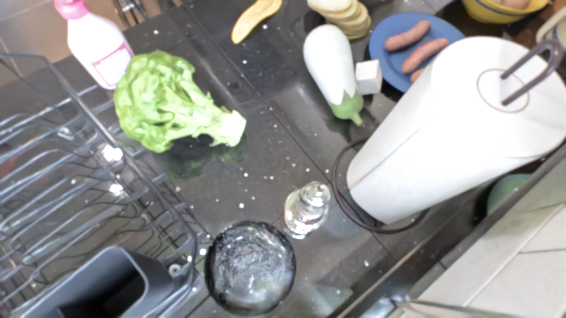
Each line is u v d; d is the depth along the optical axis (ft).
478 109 0.724
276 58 1.728
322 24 1.840
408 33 1.717
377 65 1.548
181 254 1.323
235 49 1.736
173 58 1.237
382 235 1.397
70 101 1.558
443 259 1.050
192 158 1.482
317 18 1.855
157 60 1.126
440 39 1.731
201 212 1.389
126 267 1.099
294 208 1.194
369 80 1.544
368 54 1.775
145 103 1.089
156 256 1.310
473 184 0.885
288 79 1.681
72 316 0.950
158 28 1.760
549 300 0.578
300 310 1.265
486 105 0.730
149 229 1.274
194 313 1.239
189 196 1.413
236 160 1.491
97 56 1.372
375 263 1.350
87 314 1.027
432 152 0.815
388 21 1.811
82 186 1.409
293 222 1.223
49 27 5.411
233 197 1.423
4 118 1.504
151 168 1.452
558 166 1.169
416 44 1.800
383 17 1.888
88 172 1.428
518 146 0.693
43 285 1.246
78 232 1.335
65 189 1.393
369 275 1.330
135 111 1.115
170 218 1.372
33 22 5.432
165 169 1.454
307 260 1.339
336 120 1.603
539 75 0.632
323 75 1.508
